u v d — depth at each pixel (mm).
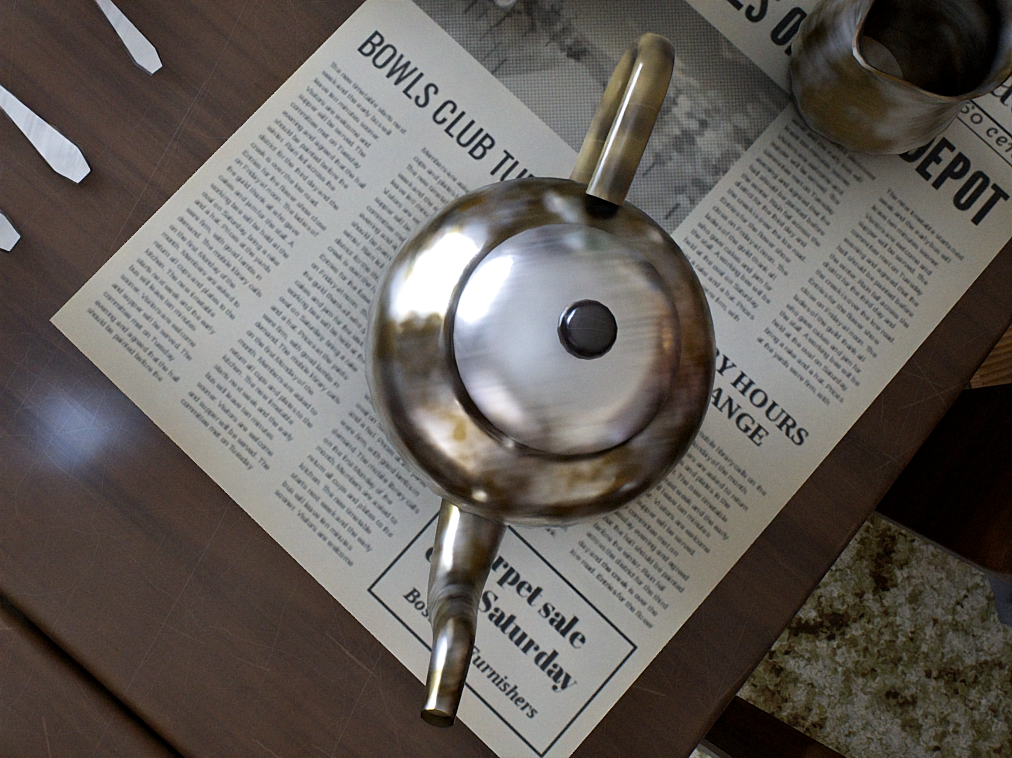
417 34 628
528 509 503
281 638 586
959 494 665
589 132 571
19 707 575
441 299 501
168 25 629
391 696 584
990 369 1336
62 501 591
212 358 598
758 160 626
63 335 603
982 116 636
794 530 606
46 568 586
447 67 626
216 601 587
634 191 621
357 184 615
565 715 581
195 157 619
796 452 605
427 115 622
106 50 626
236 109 624
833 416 608
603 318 451
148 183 616
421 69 625
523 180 529
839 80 568
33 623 588
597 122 568
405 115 621
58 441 595
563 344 455
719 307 614
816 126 595
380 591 586
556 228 490
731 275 617
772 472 603
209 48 628
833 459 612
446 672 469
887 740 1334
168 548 590
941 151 632
